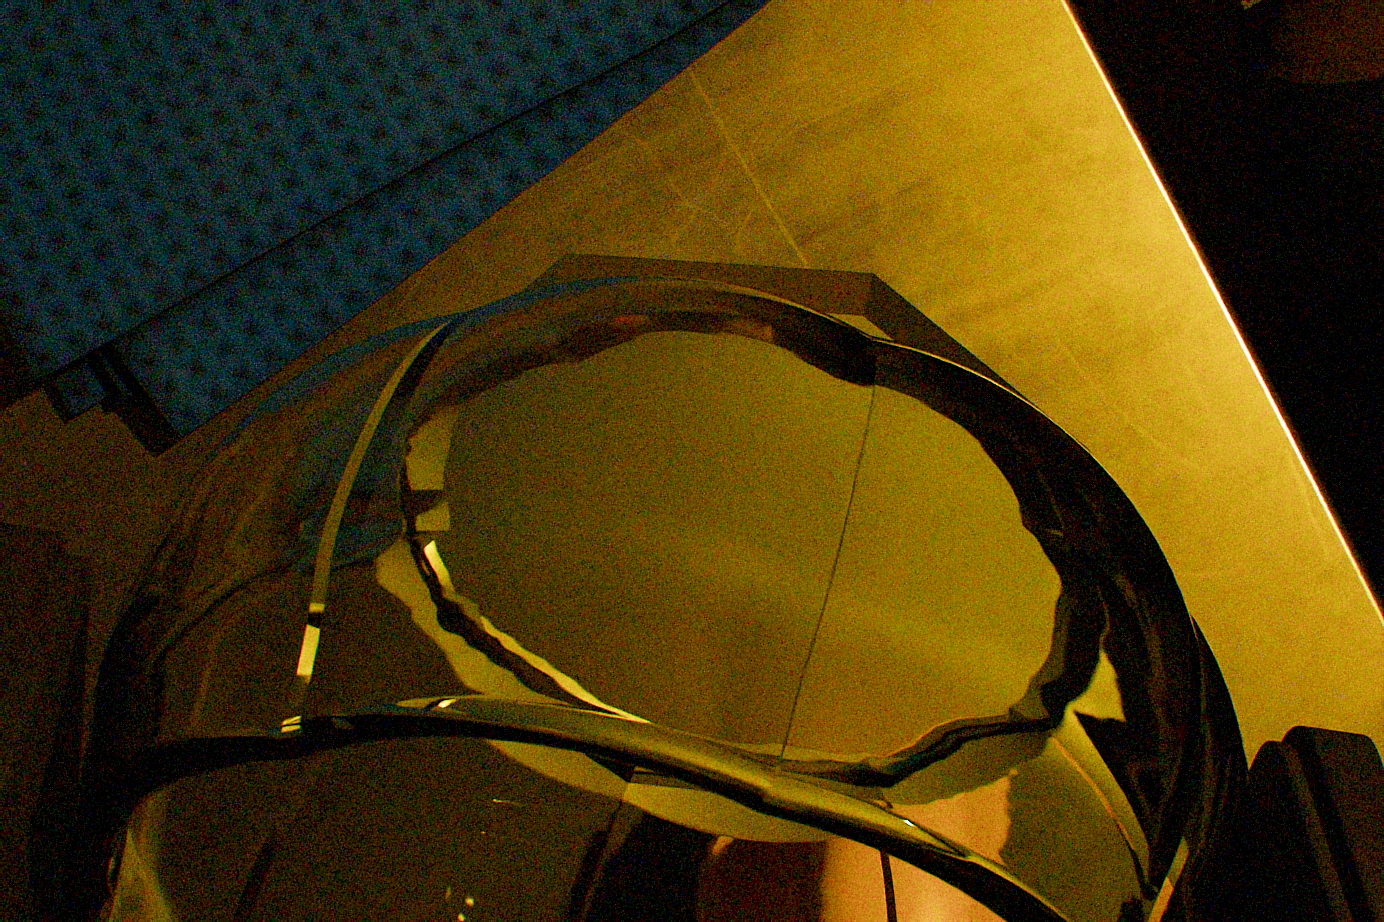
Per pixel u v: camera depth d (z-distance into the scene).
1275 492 0.414
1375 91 0.732
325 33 0.396
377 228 0.396
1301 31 0.699
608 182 0.410
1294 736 0.157
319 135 0.394
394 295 0.405
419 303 0.405
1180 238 0.417
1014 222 0.415
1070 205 0.416
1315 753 0.153
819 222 0.412
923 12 0.417
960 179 0.415
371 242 0.396
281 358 0.393
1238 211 0.810
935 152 0.415
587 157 0.410
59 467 0.397
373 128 0.395
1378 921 0.139
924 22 0.417
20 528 0.141
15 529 0.141
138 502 0.397
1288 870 0.149
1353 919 0.141
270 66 0.395
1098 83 0.419
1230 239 0.834
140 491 0.398
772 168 0.412
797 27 0.415
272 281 0.394
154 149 0.392
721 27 0.404
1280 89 0.729
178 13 0.394
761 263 0.410
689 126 0.412
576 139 0.401
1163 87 0.779
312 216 0.392
